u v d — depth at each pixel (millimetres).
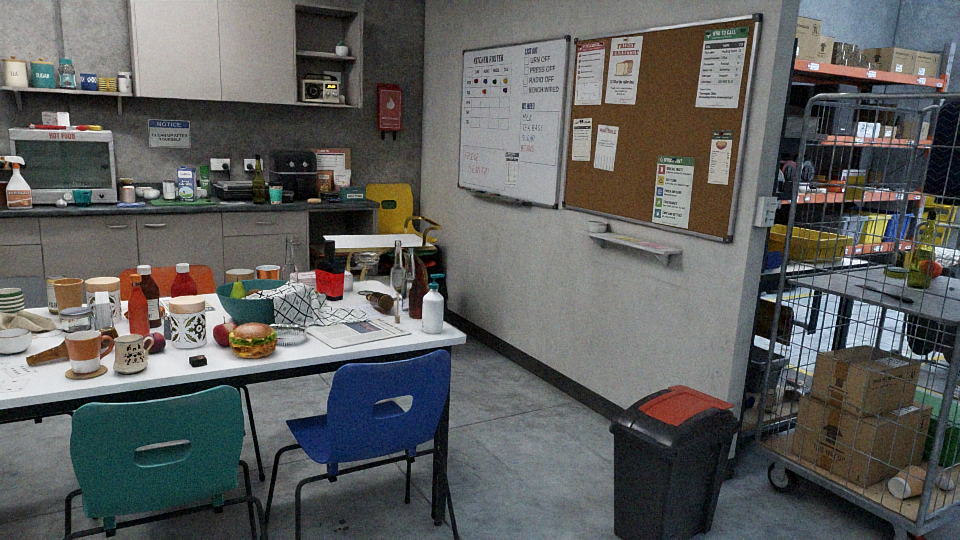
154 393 1825
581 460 2939
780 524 2524
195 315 1998
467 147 4400
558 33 3490
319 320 2278
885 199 6678
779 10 2378
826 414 2532
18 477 2604
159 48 3783
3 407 1612
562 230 3586
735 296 2635
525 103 3780
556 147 3558
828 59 5948
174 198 3841
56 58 3800
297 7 4213
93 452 1508
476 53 4211
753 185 2525
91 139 3583
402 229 4973
